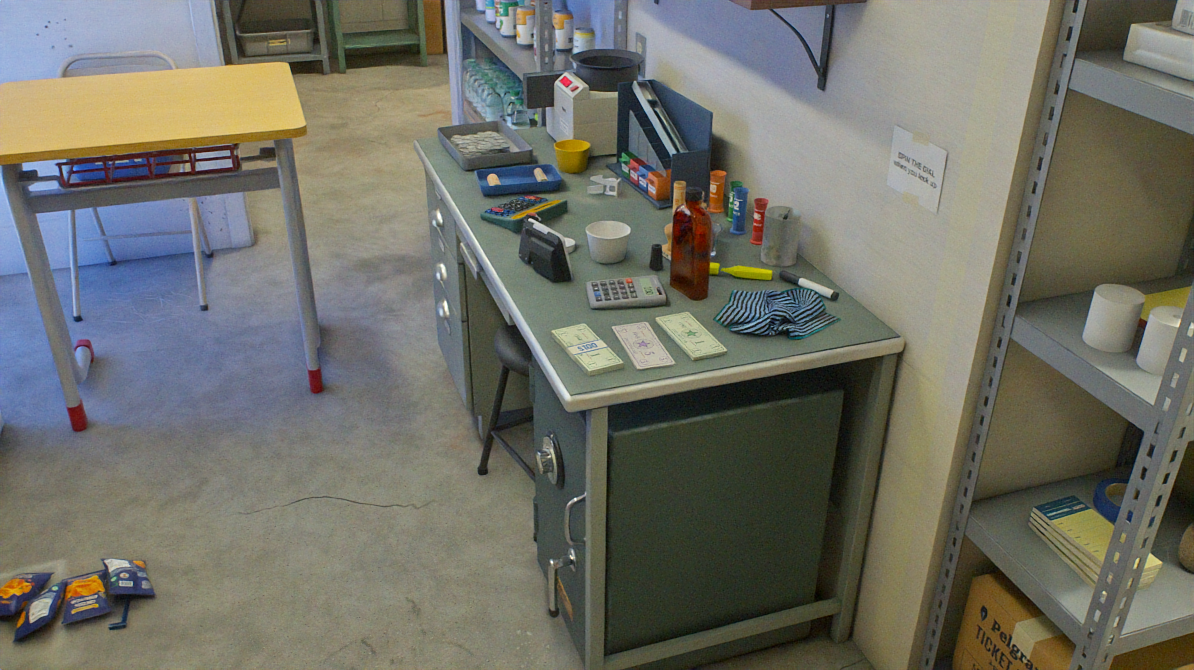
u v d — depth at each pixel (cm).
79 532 255.2
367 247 405.2
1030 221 157.1
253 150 504.7
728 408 188.6
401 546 251.3
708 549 202.4
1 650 221.3
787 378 198.0
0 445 287.2
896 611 206.6
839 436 211.6
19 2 343.0
